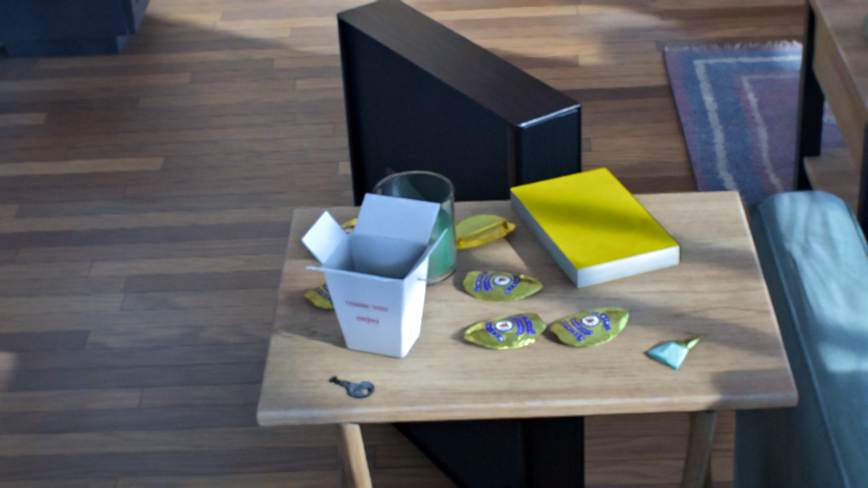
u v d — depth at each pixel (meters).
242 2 4.000
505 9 3.872
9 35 3.740
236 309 2.818
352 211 1.758
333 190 3.161
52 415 2.583
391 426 2.511
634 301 1.576
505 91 1.985
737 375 1.463
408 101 2.142
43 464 2.477
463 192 2.093
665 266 1.624
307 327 1.569
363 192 2.354
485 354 1.513
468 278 1.614
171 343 2.739
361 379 1.490
